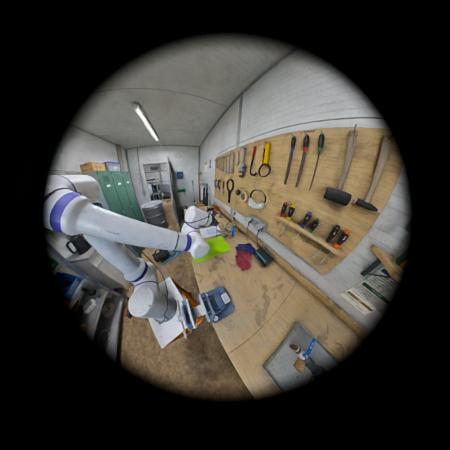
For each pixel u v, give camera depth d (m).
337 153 0.145
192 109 0.598
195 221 0.427
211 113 0.722
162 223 1.971
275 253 0.582
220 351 0.291
